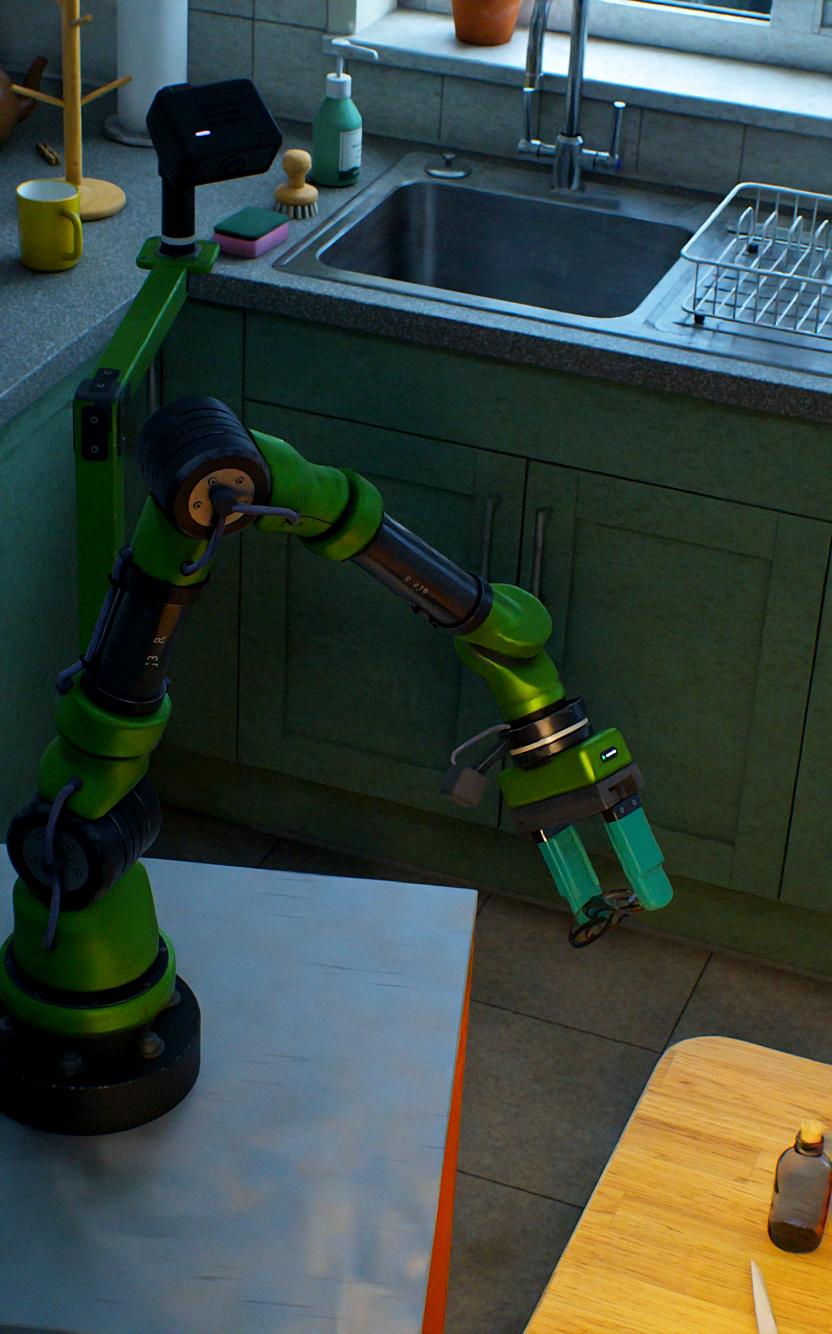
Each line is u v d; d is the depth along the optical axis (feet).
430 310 10.638
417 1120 6.338
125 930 6.159
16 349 10.125
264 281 10.834
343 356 10.973
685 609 10.943
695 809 11.391
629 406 10.571
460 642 6.242
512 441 10.854
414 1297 5.816
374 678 11.722
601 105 12.020
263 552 11.600
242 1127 6.289
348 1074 6.478
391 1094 6.419
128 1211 6.018
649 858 6.184
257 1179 6.131
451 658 11.512
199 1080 6.434
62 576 10.951
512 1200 10.410
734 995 11.635
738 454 10.485
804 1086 6.440
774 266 11.105
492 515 11.058
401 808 12.224
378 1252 5.935
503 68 12.038
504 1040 11.289
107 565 6.506
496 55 12.151
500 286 12.052
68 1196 6.054
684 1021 11.457
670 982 11.698
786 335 10.599
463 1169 10.558
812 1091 6.424
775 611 10.754
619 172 12.135
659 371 10.320
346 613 11.614
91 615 6.585
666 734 11.268
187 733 12.250
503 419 10.821
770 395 10.186
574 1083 11.057
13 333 10.258
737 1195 6.084
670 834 11.472
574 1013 11.474
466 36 12.260
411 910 7.092
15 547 10.473
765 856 11.335
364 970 6.850
